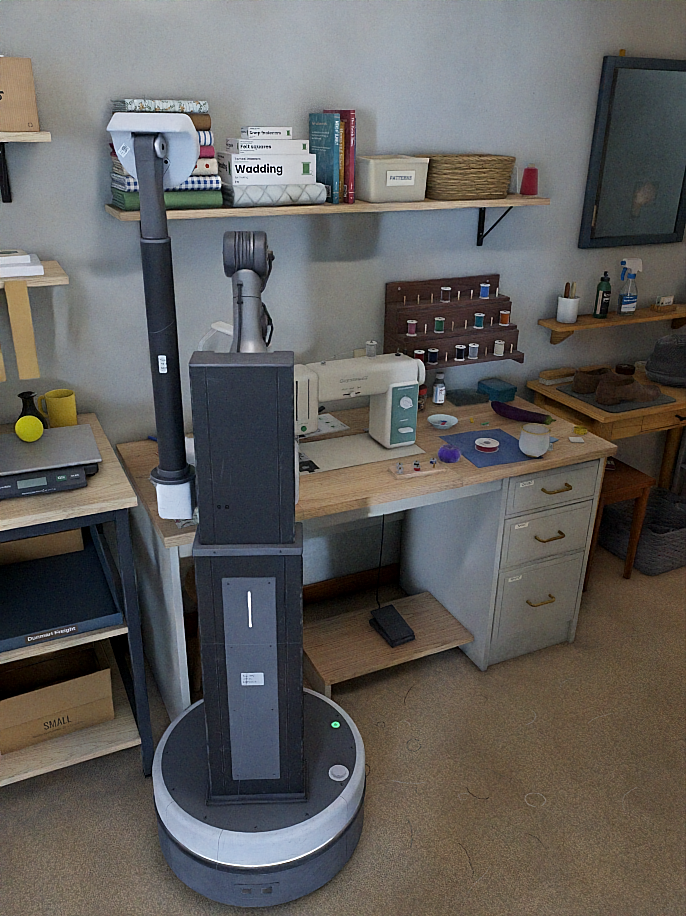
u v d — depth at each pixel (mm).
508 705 2387
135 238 2127
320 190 2091
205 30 2009
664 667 2565
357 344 2552
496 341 2584
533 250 2714
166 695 2296
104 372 2228
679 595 2957
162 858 1878
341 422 2498
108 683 2043
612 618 2813
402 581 2960
